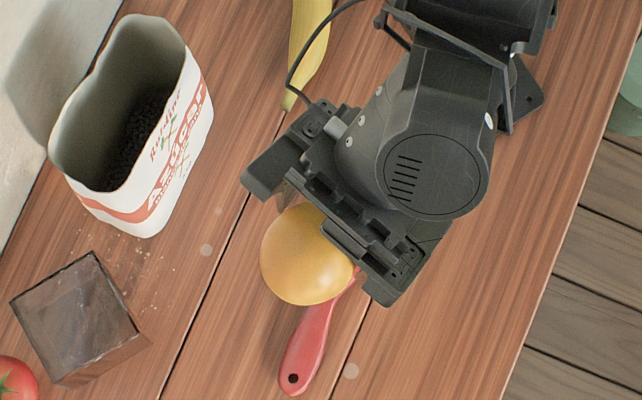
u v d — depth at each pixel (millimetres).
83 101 888
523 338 1004
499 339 1004
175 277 1015
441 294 1012
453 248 1020
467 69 596
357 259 686
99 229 1024
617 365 1874
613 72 1052
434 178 596
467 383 996
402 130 583
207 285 1015
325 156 699
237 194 1030
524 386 1868
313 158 692
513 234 1022
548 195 1029
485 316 1008
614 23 1061
